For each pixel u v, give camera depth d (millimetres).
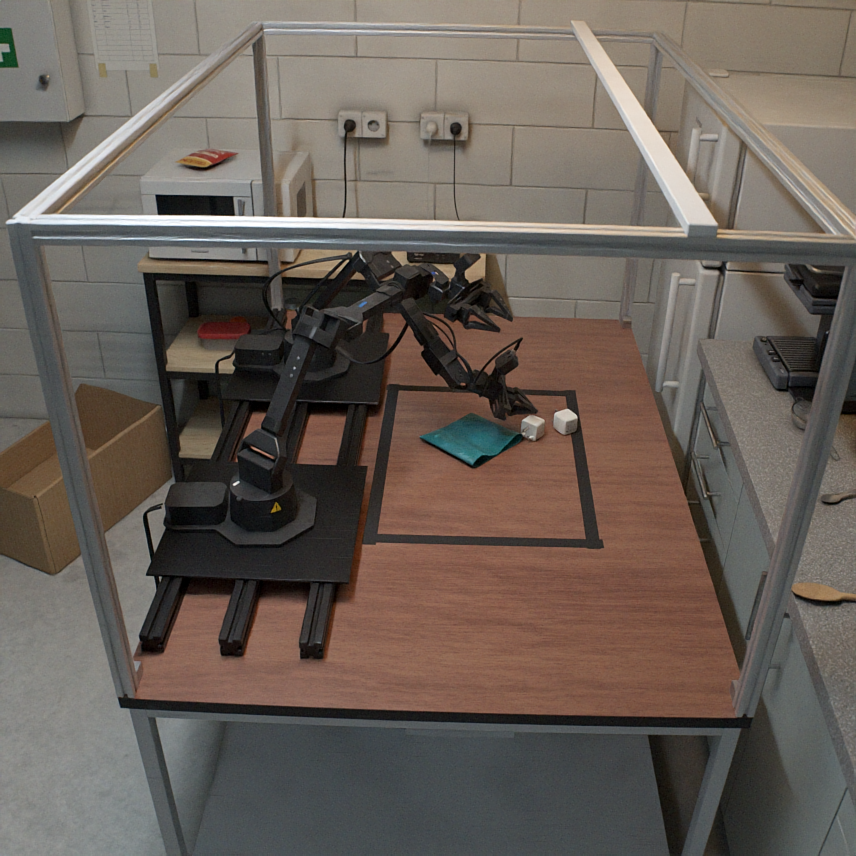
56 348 1222
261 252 2864
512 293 3331
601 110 2980
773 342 2289
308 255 2958
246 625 1673
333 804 2005
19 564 2988
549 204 3154
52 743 2393
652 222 3164
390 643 1685
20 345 3560
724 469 2241
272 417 1842
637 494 2080
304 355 1830
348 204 3196
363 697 1577
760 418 2072
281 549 1829
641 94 2946
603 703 1572
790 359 2216
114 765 2342
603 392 2460
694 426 2599
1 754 2357
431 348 2179
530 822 1975
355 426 2224
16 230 1134
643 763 2108
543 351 2649
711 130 2279
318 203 3200
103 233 1138
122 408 3355
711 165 2269
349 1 2852
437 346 2185
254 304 3413
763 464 1918
